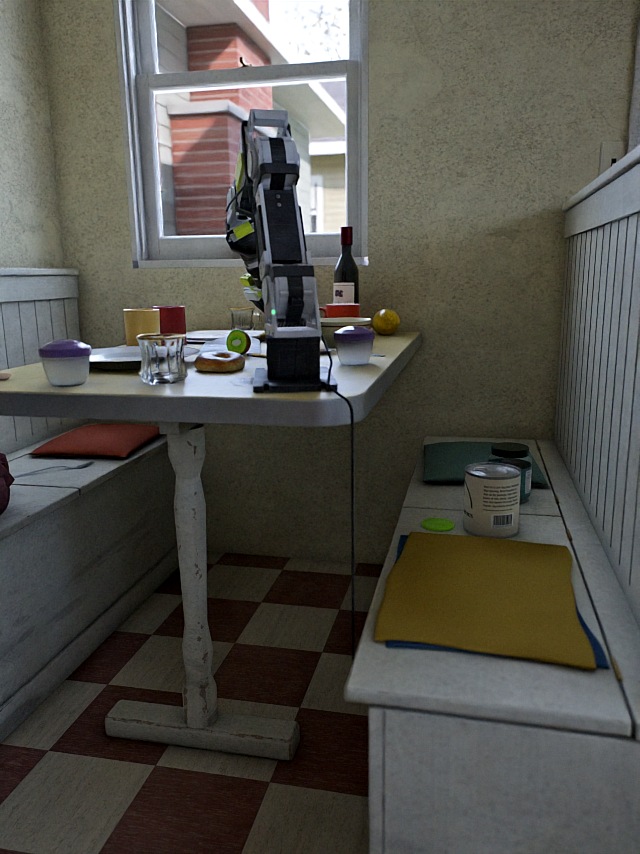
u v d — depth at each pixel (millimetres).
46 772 1347
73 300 2255
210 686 1385
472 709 810
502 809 827
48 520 1576
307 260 1127
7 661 1456
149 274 2227
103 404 1057
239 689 1598
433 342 2079
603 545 1247
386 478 2200
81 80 2142
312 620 1907
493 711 805
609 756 784
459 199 1979
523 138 1912
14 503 1536
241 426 2269
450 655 905
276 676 1646
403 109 1962
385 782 853
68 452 1898
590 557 1208
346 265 1974
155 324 1596
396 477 2192
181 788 1297
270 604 2002
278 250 1129
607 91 1846
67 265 2282
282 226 1141
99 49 2111
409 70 1937
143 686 1616
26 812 1249
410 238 2030
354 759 1365
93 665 1706
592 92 1854
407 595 1060
